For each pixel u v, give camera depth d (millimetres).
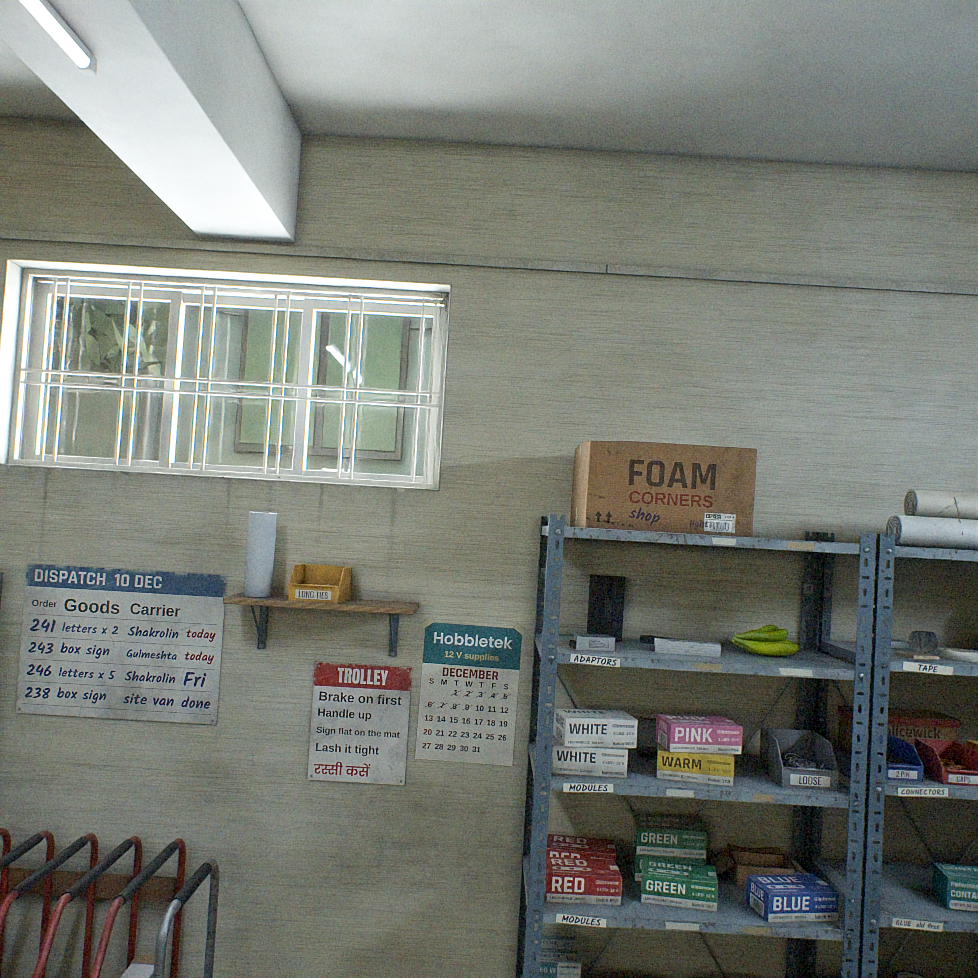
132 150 2273
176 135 2166
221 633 2920
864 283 2956
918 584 2932
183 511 2939
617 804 2905
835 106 2587
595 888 2524
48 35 1734
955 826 2903
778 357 2960
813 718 2866
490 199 2979
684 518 2538
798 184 2982
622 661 2475
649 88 2546
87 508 2940
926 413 2953
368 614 2927
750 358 2960
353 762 2904
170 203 2654
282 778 2907
